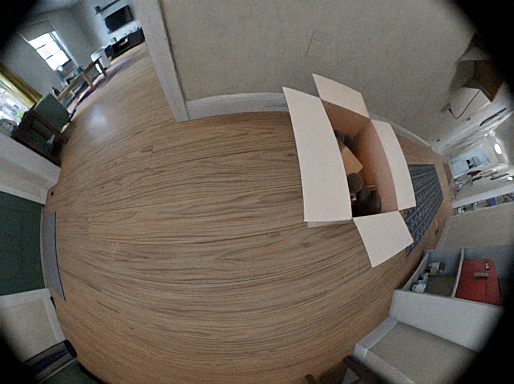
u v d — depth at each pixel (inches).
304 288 15.45
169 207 17.55
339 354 10.06
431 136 20.96
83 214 15.70
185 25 6.05
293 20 6.39
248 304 14.74
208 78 14.91
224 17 6.15
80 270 11.93
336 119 15.18
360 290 14.86
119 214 16.70
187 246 16.42
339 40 7.55
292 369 9.83
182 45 8.71
